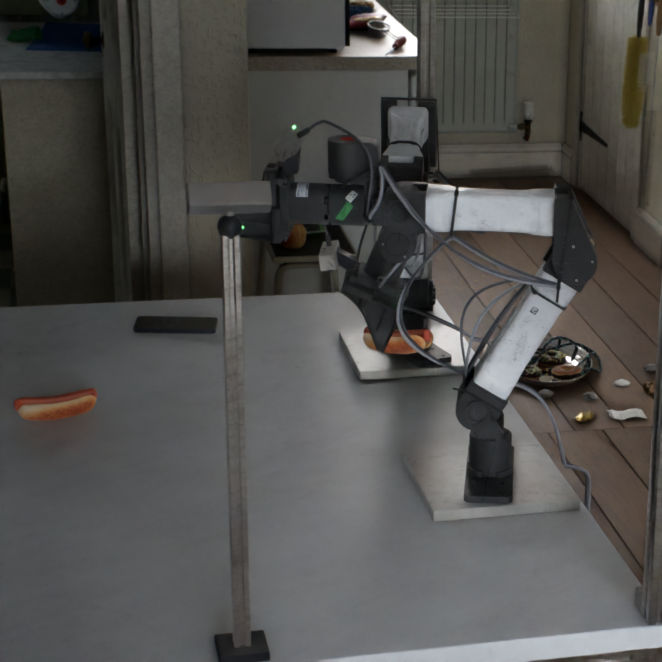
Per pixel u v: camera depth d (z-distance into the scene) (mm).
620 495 4525
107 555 2382
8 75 5182
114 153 5007
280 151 2423
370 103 5168
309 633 2205
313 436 2809
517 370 2565
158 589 2297
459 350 3172
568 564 2420
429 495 2572
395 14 7076
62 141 5300
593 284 6234
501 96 7487
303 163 5176
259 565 2375
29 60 5359
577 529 2527
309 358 3149
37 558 2364
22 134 5262
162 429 2807
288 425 2847
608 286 6220
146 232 4397
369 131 5196
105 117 5093
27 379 2987
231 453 2049
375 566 2388
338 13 5085
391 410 2930
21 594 2267
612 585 2366
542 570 2399
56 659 2117
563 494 2596
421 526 2513
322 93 5120
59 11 5530
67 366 3055
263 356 3148
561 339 5551
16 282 5409
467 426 2585
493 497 2553
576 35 7418
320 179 5207
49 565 2347
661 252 6461
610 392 5225
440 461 2692
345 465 2705
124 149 4396
